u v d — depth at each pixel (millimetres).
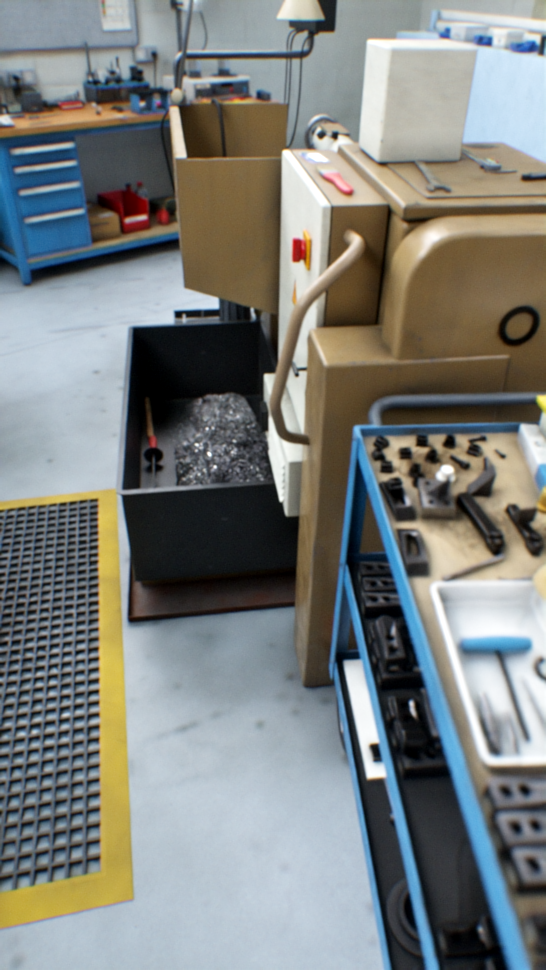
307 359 1440
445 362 1306
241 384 2954
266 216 1801
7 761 1705
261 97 4725
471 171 1422
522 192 1287
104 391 3220
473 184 1331
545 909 613
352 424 1364
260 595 2171
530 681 809
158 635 2037
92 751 1715
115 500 2551
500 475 1149
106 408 3095
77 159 4098
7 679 1896
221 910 1441
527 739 740
